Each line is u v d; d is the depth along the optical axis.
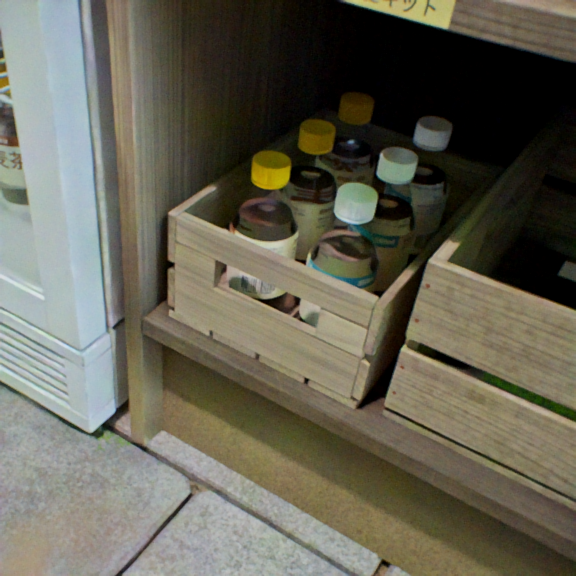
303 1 0.740
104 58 0.604
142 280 0.696
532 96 0.865
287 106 0.804
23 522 0.771
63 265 0.687
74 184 0.638
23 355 0.831
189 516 0.792
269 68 0.736
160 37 0.572
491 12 0.401
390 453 0.629
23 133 0.615
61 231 0.660
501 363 0.548
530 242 0.862
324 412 0.648
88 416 0.821
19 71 0.578
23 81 0.581
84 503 0.794
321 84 0.855
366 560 0.770
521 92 0.874
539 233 0.849
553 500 0.596
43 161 0.621
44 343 0.786
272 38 0.717
